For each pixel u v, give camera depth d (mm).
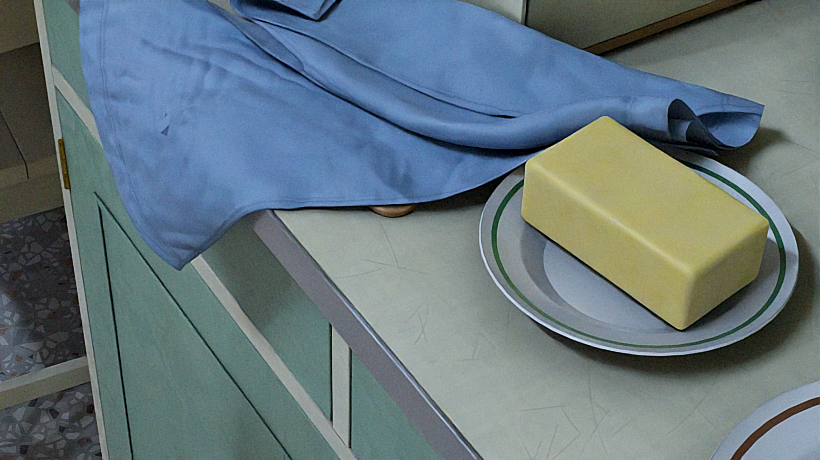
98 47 890
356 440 879
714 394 700
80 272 1287
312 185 787
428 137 822
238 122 820
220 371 1045
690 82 866
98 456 1782
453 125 796
